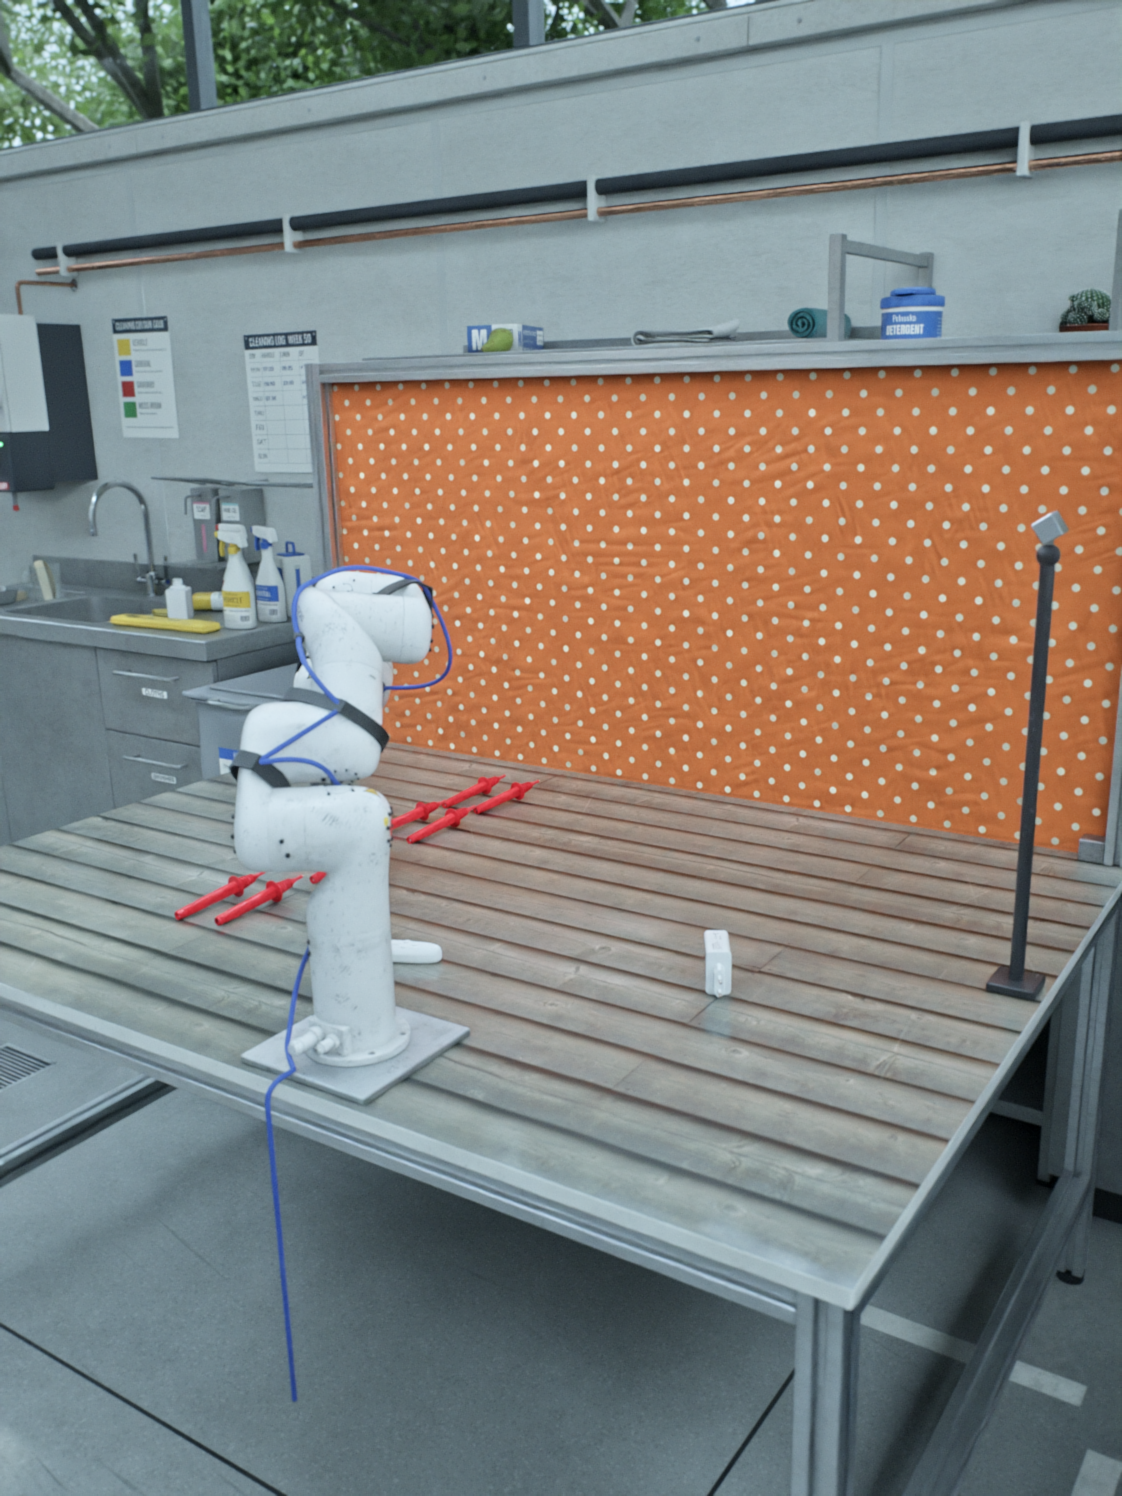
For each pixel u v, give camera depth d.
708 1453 1.947
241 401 3.964
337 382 2.778
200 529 4.059
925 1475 1.621
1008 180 2.644
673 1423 2.004
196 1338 2.208
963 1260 2.361
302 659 1.529
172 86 13.813
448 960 1.804
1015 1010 1.625
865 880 2.060
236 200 3.788
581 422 2.478
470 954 1.822
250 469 4.011
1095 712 2.092
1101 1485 1.874
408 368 2.630
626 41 2.978
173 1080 1.619
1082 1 2.498
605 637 2.563
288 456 3.904
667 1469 1.919
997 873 2.077
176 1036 1.606
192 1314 2.266
